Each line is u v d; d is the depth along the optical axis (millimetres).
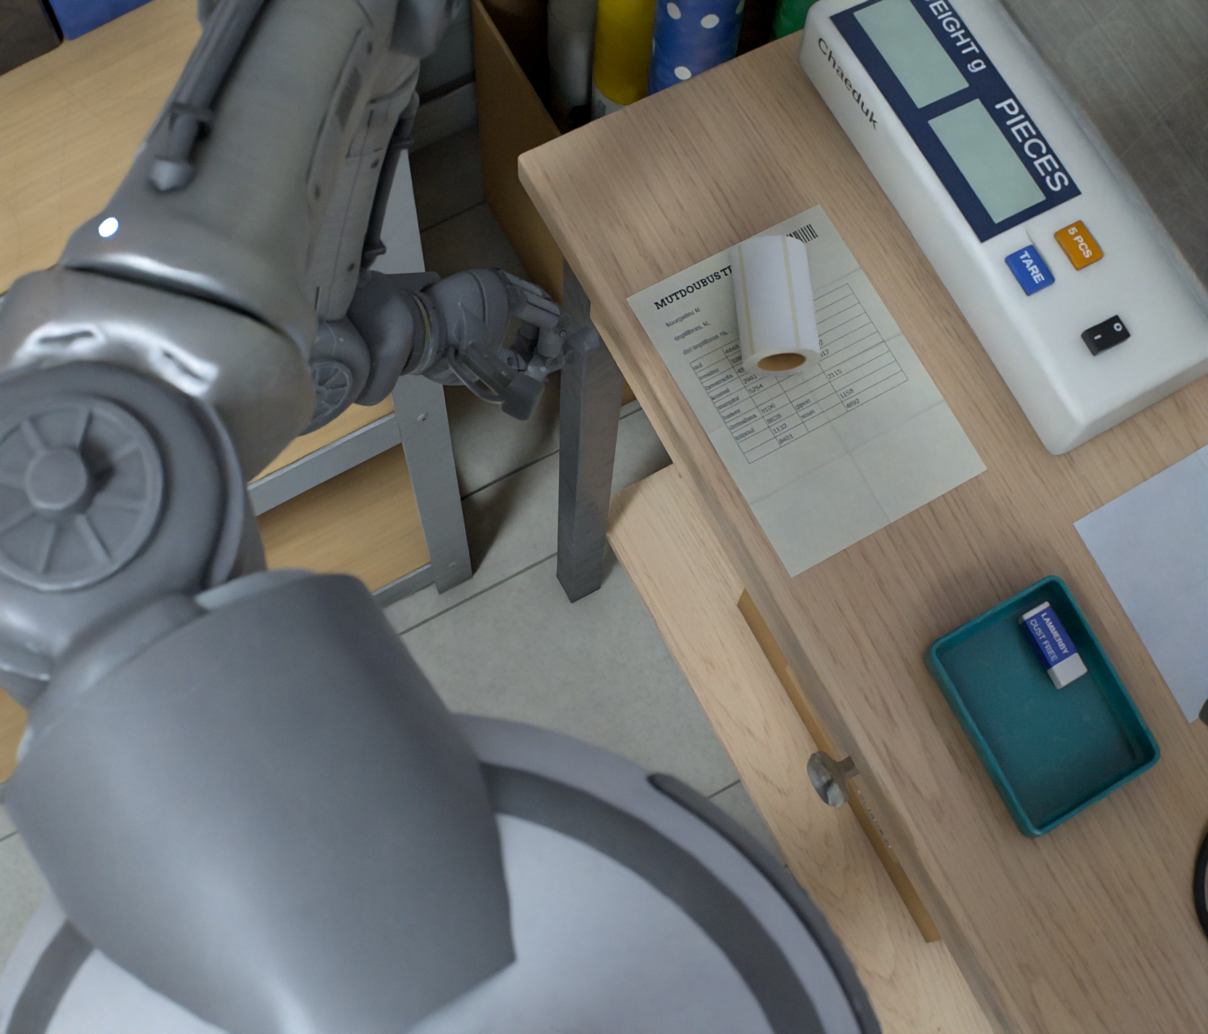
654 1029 385
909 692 901
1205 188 894
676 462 1069
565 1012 380
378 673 413
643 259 965
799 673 1027
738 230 971
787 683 1588
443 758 411
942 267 941
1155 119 905
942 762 891
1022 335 889
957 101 920
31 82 899
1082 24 921
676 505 1658
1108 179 911
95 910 393
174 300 436
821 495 929
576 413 1300
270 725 389
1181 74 914
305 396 471
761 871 439
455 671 1811
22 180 882
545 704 1804
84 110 894
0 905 1725
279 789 383
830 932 447
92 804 387
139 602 405
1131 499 934
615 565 1848
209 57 473
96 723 387
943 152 910
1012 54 931
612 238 968
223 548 421
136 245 440
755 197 978
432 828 393
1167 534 929
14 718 1661
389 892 380
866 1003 439
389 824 388
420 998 372
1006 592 917
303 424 487
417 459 1419
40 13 868
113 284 436
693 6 1242
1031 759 890
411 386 1270
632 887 407
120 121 893
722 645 1622
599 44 1467
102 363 429
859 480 932
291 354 449
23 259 869
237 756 384
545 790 422
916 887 1000
